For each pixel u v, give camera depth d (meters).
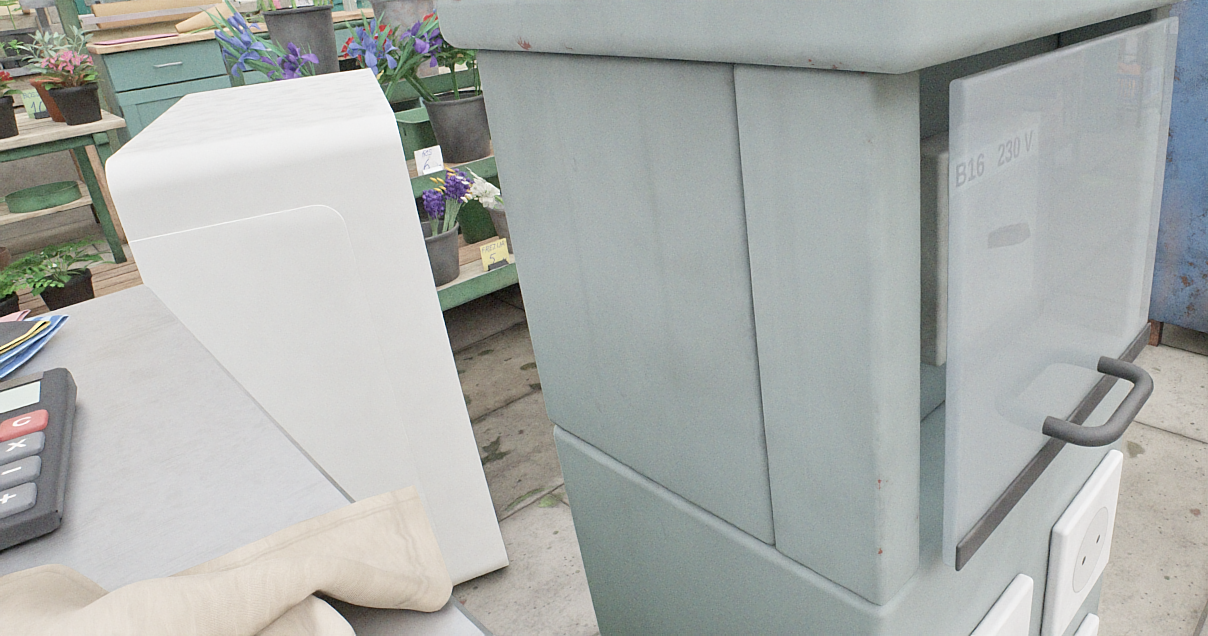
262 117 1.205
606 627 0.424
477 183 2.104
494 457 1.821
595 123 0.278
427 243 2.062
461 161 2.432
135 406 0.372
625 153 0.272
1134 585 1.361
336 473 1.219
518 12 0.270
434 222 2.051
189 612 0.192
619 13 0.236
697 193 0.255
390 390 1.229
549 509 1.640
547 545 1.536
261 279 1.086
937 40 0.185
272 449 0.334
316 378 1.164
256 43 1.893
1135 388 0.333
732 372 0.273
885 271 0.221
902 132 0.214
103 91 3.555
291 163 1.068
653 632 0.387
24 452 0.308
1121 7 0.280
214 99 1.456
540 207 0.321
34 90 1.954
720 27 0.211
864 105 0.202
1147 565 1.403
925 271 0.314
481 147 2.455
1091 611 0.511
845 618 0.279
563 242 0.318
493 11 0.280
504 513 1.631
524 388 2.115
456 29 0.300
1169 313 2.091
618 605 0.403
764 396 0.266
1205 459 1.678
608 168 0.281
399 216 1.166
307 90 1.468
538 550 1.523
